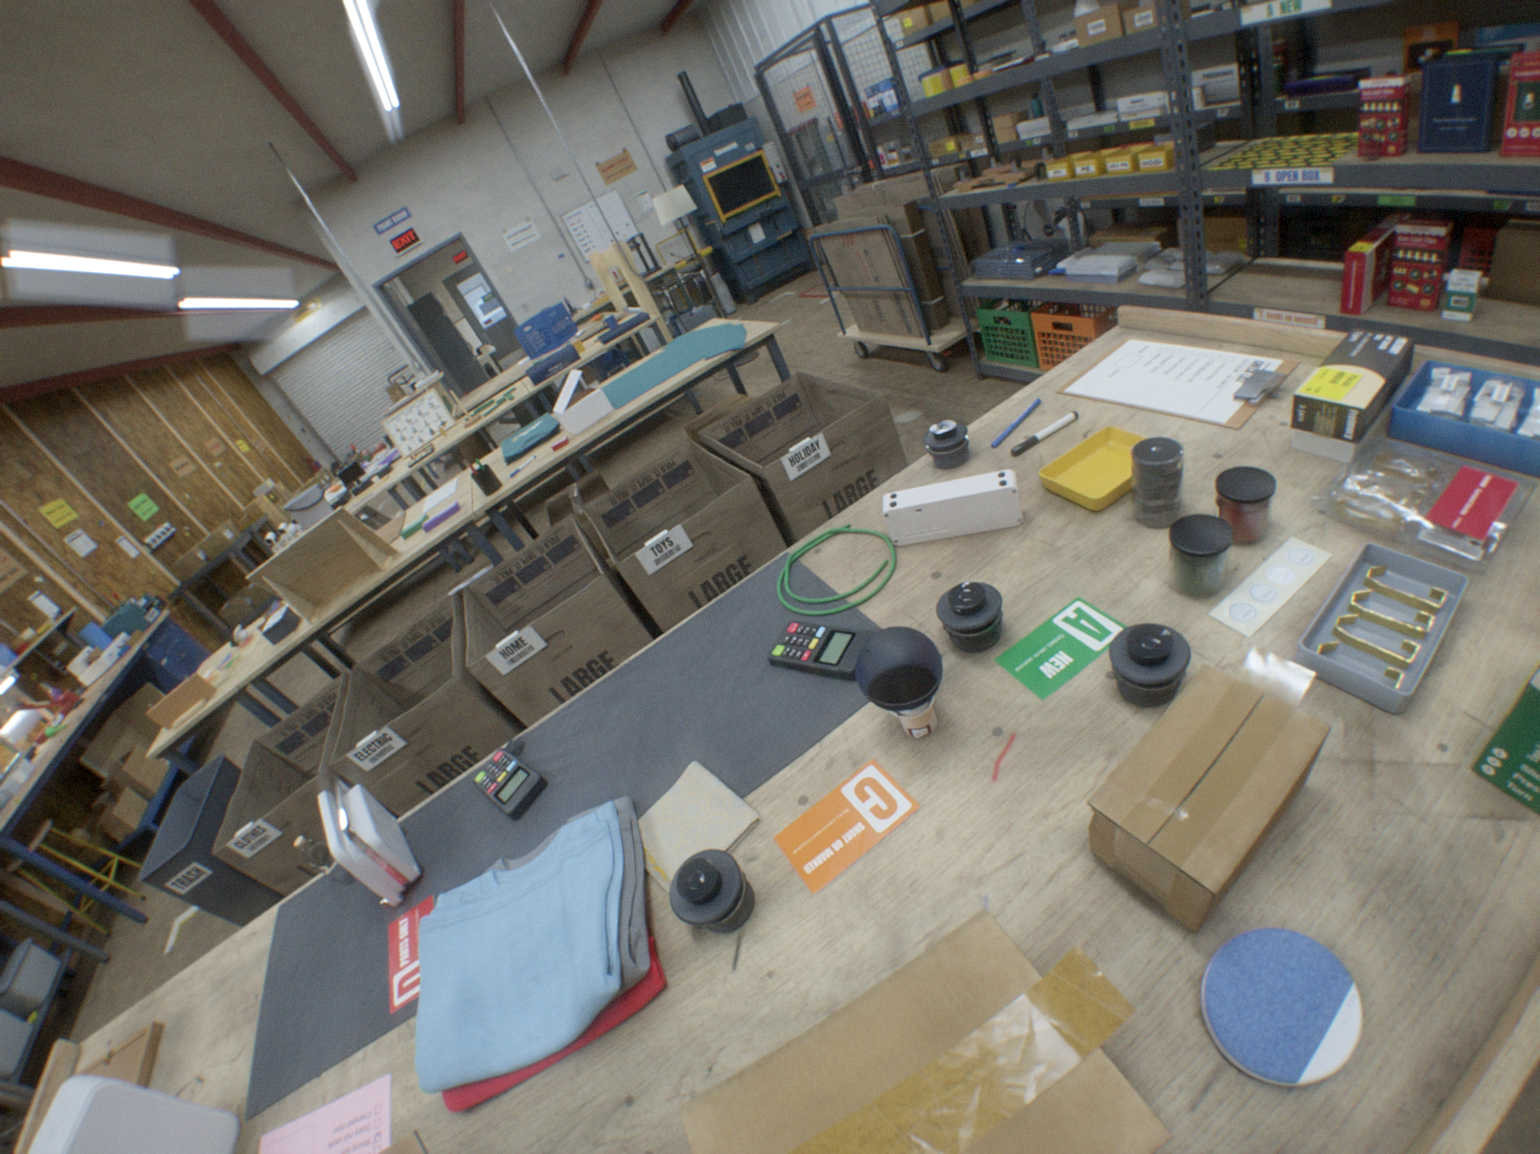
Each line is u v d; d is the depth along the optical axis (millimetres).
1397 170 1006
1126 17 1331
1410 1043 248
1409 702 388
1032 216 3737
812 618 778
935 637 672
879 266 3014
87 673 3009
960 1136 261
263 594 5197
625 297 5875
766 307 6074
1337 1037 263
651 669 832
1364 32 1716
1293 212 2481
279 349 8807
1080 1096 254
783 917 495
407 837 762
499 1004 491
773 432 2541
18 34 1179
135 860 2851
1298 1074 259
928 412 2908
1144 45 1309
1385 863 324
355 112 3636
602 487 2632
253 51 2156
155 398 5991
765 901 513
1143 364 914
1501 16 1295
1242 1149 254
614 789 687
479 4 3096
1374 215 2026
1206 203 2502
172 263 3870
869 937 454
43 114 1577
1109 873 414
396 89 3675
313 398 9617
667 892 557
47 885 2379
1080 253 2268
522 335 4378
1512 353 996
